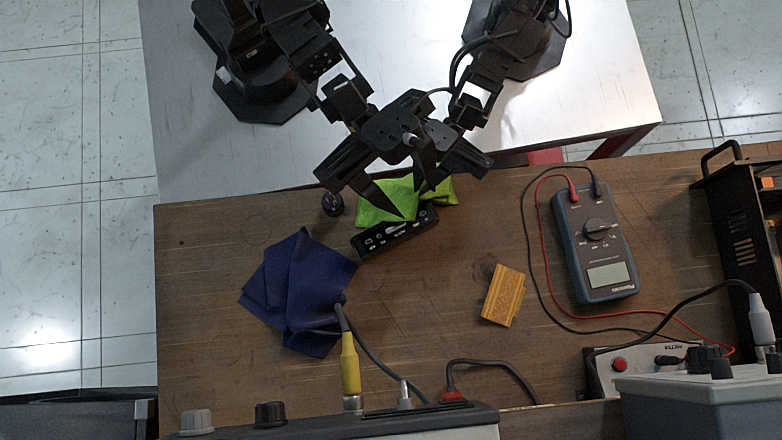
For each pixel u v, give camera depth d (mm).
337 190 649
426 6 1220
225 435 446
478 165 873
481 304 1016
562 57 1196
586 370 985
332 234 1043
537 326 1008
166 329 1008
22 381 1801
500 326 1008
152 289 1861
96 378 1803
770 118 1983
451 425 426
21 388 1797
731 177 973
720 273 1028
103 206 1919
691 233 1043
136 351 1820
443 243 1039
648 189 1060
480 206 1054
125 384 1799
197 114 1170
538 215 1047
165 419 976
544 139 1158
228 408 980
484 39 813
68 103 1996
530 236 1042
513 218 1049
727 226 998
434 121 822
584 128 1163
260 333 1006
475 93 1179
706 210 1052
